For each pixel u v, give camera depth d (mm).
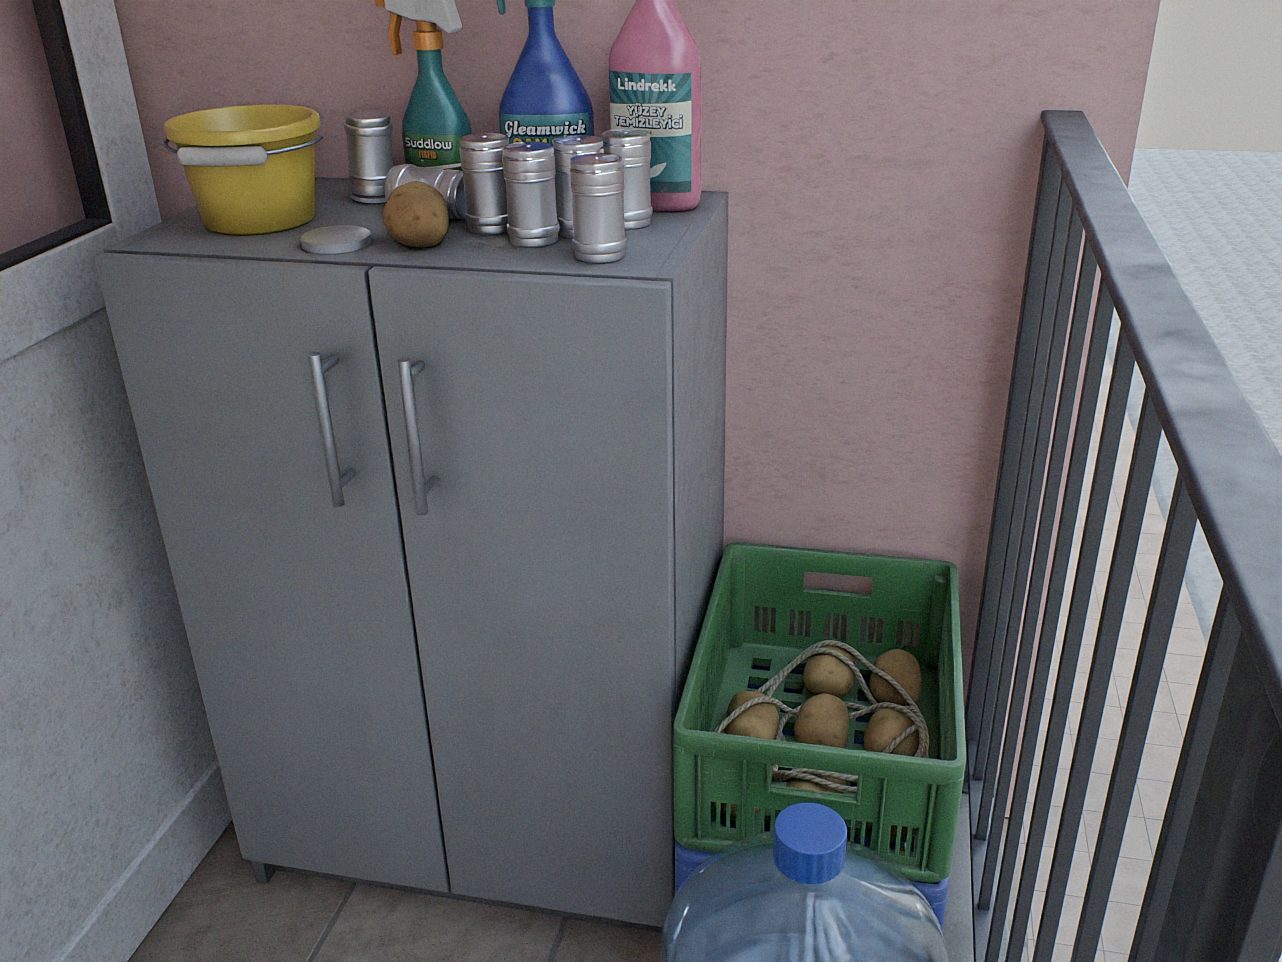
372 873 1536
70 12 1250
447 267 1130
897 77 1274
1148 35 1204
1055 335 1122
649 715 1311
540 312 1109
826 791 1298
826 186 1345
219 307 1183
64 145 1362
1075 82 1239
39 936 1342
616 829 1404
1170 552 609
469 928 1550
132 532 1445
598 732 1339
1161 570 615
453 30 1277
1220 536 463
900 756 1181
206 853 1656
